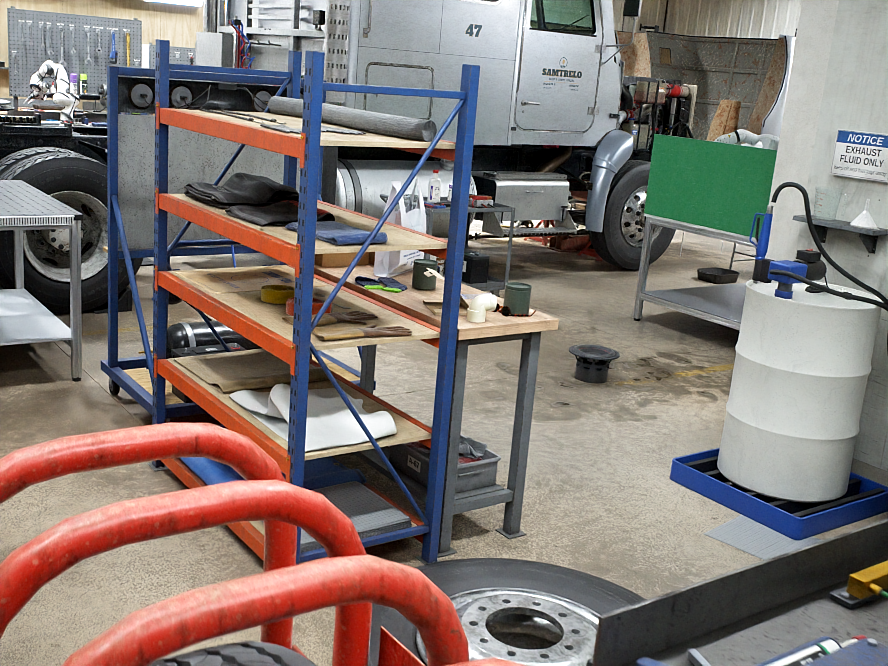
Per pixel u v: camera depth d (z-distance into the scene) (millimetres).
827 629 1753
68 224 5149
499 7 8136
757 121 10798
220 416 3760
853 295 4217
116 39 10733
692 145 7234
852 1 4603
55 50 10413
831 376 4240
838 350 4220
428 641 1301
